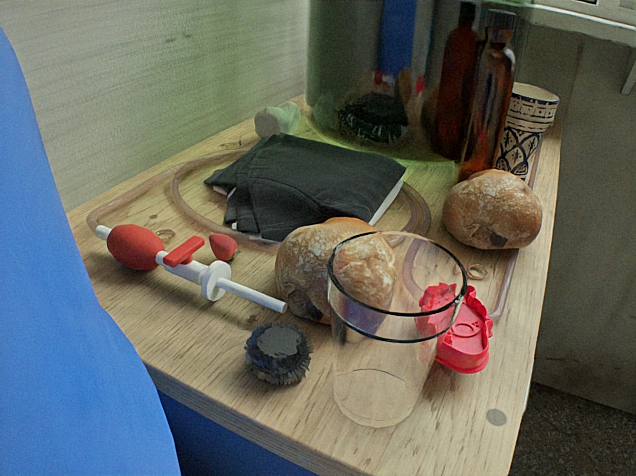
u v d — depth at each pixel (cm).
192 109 61.4
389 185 48.9
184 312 35.6
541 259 44.1
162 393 33.1
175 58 55.3
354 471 25.4
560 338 113.6
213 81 63.4
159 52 52.5
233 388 29.8
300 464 27.8
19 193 7.8
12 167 7.6
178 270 36.7
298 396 29.6
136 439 13.1
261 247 43.6
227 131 68.6
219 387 29.8
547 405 117.0
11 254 7.0
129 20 46.7
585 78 82.8
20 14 34.8
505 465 25.5
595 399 117.0
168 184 53.5
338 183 47.5
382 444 26.8
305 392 29.9
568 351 114.2
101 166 50.2
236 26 63.8
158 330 33.7
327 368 31.7
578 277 103.6
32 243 8.0
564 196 96.4
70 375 8.8
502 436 27.3
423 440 27.1
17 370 6.5
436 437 27.3
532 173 61.8
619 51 77.0
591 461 101.4
